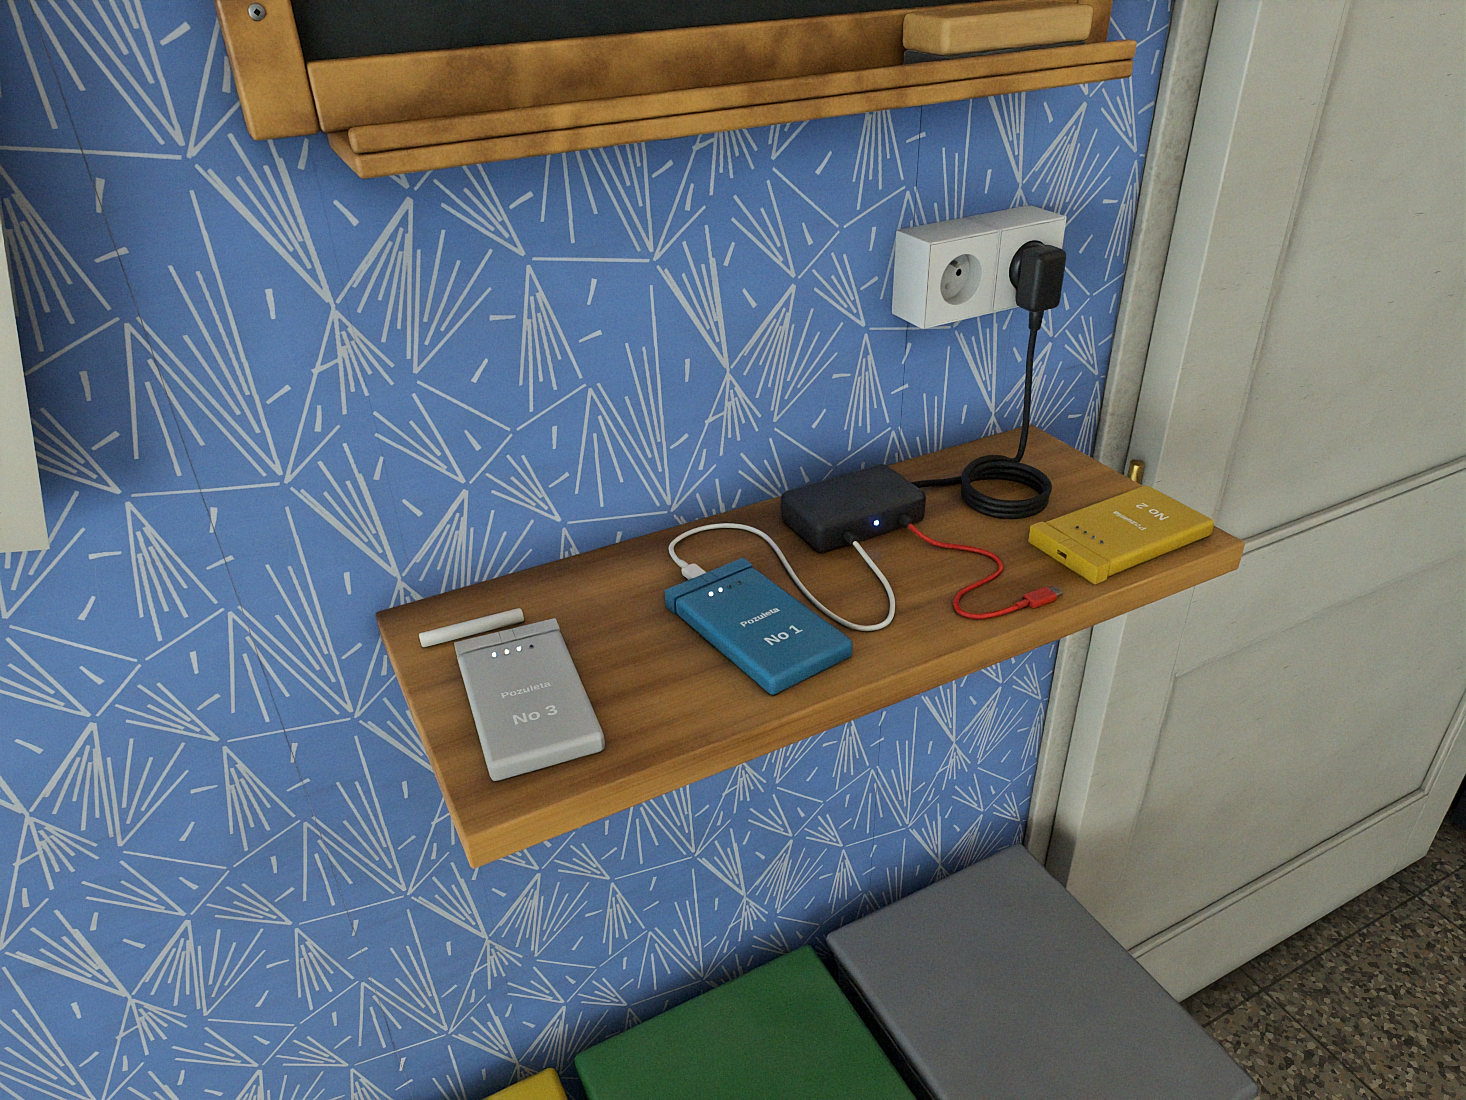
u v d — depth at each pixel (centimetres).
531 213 65.5
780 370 80.2
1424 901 187.5
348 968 88.7
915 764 113.4
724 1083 98.7
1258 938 174.0
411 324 65.3
